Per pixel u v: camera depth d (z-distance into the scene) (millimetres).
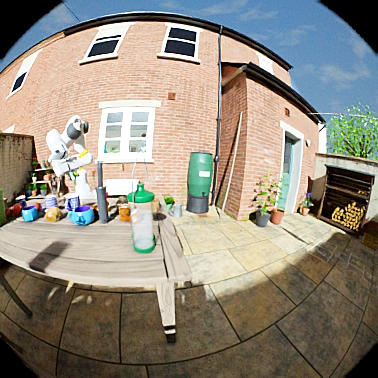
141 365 314
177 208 2468
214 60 2387
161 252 386
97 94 1965
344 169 1769
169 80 2341
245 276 1133
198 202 2741
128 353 371
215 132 2993
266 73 1604
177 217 2513
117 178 2657
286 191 3137
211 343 513
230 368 316
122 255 345
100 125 2234
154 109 2496
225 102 2647
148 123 2570
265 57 2602
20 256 162
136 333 532
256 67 1521
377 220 976
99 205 480
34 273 581
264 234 1984
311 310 561
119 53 1703
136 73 2069
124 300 777
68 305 524
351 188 1815
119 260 324
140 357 366
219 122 2850
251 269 1227
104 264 291
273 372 200
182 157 2945
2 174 756
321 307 537
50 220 407
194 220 2439
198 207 2754
